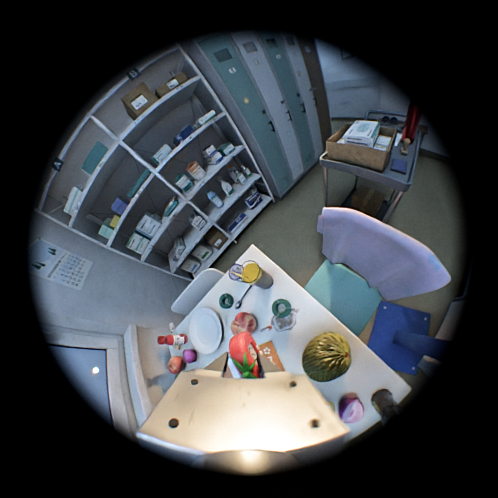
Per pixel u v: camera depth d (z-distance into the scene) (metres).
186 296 0.588
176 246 1.346
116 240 0.950
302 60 0.495
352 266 0.523
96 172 0.448
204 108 0.831
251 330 0.368
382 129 0.295
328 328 0.307
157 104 0.440
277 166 1.236
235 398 0.058
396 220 0.795
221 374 0.090
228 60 0.376
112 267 0.727
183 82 0.434
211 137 1.073
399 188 0.277
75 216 0.459
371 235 0.311
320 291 0.602
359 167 0.370
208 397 0.055
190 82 0.437
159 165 0.713
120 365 0.382
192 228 1.462
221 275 0.634
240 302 0.488
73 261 0.428
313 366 0.208
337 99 1.500
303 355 0.254
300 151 1.272
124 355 0.447
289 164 1.307
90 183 0.451
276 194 1.560
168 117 0.723
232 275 0.484
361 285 0.503
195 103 0.739
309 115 0.995
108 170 0.584
